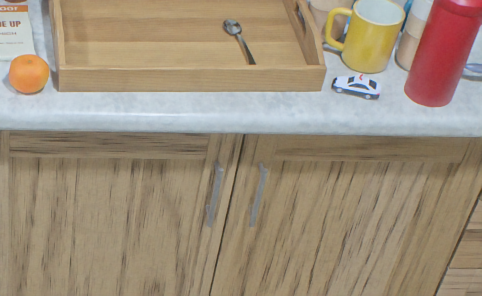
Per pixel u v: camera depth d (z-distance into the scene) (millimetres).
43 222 1821
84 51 1705
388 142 1723
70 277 1926
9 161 1717
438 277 1972
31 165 1726
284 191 1799
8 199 1769
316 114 1646
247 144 1710
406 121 1658
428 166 1776
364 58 1706
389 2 1706
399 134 1673
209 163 1735
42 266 1901
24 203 1786
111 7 1798
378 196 1820
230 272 1930
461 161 1764
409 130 1667
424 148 1737
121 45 1724
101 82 1634
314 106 1658
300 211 1836
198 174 1760
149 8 1804
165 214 1823
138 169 1745
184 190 1785
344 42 1733
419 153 1744
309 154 1733
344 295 2005
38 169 1733
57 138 1679
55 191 1770
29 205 1790
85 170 1740
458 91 1712
